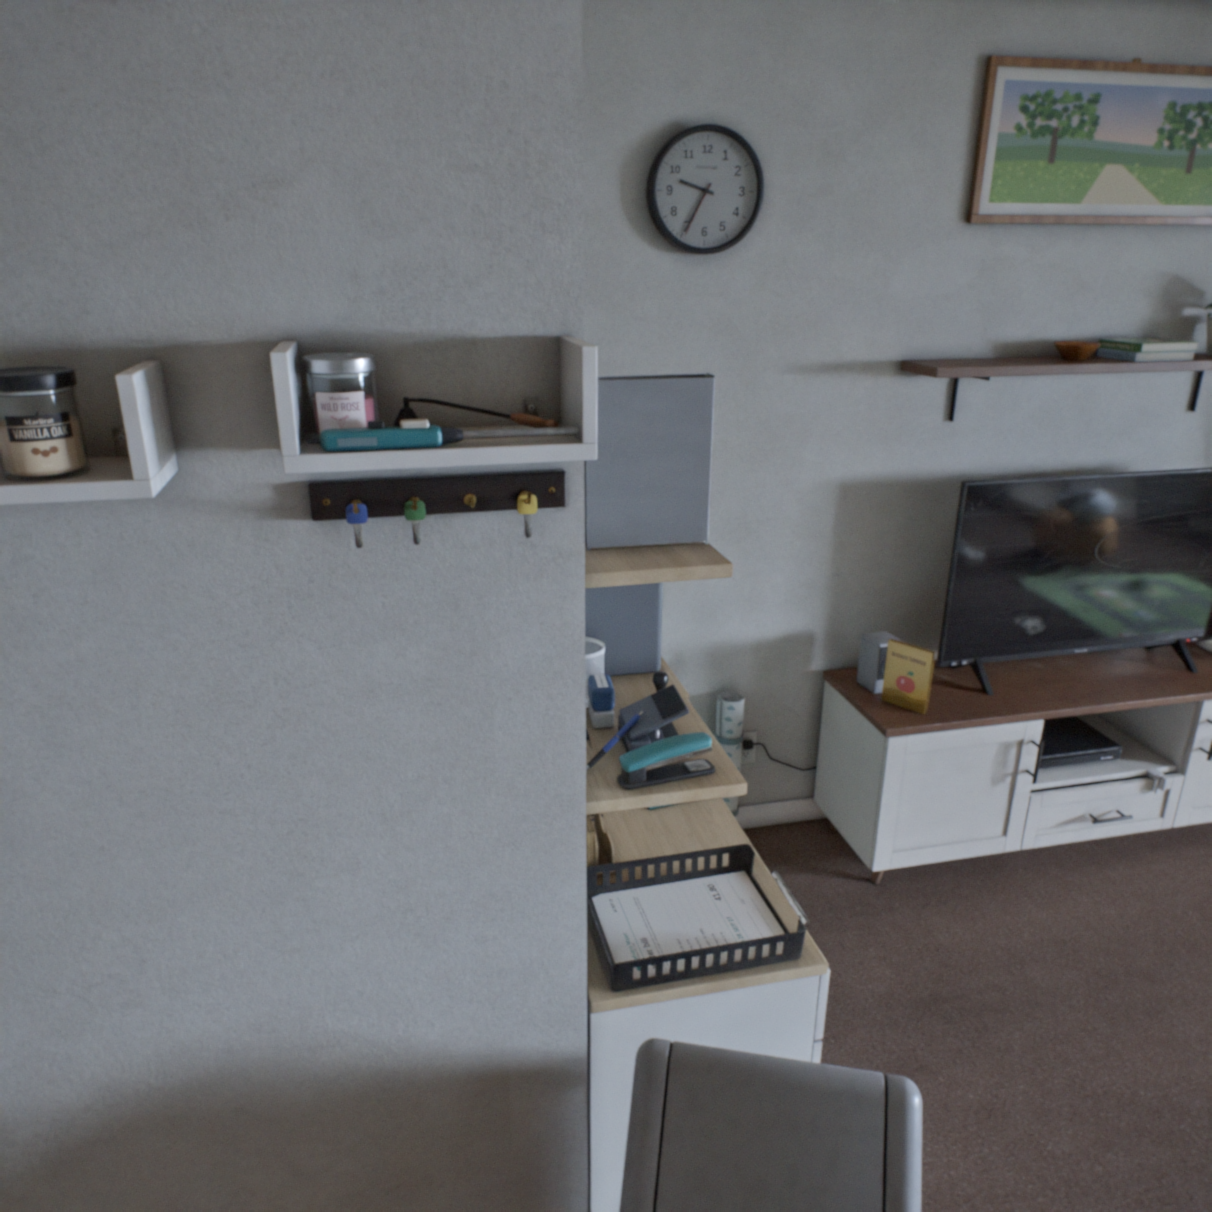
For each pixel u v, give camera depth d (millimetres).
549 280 1038
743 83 2340
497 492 1093
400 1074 1372
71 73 880
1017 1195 1911
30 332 945
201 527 1046
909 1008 2383
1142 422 2935
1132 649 3114
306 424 1034
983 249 2627
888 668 2719
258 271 972
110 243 934
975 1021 2343
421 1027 1351
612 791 1358
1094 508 2750
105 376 974
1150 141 2613
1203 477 2798
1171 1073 2195
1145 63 2525
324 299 994
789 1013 1564
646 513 1302
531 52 958
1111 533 2794
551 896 1323
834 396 2679
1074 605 2855
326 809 1199
